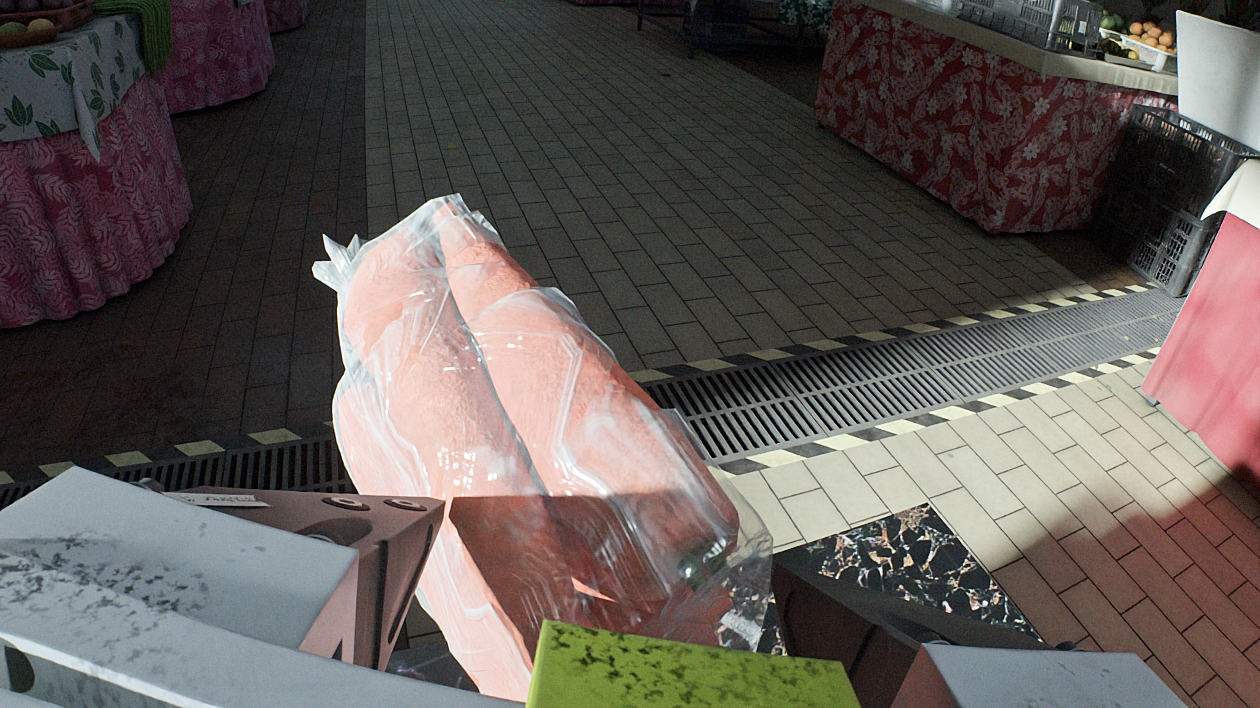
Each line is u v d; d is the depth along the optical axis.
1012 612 0.406
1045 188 2.867
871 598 0.122
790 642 0.130
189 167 3.030
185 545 0.068
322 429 1.659
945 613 0.116
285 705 0.051
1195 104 2.643
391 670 0.352
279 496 0.103
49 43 1.563
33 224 1.712
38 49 1.493
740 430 1.781
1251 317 1.573
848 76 3.666
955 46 2.887
